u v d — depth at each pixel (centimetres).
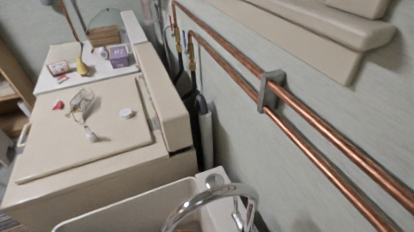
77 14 206.3
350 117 29.8
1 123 227.8
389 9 21.9
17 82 201.1
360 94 27.5
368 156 28.9
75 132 90.0
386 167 27.0
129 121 93.4
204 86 93.4
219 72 71.7
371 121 27.1
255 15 41.5
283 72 39.8
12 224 156.4
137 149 84.2
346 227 36.7
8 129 220.1
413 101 22.3
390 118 24.9
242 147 71.7
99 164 79.7
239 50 54.3
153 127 93.0
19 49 208.8
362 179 30.9
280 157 50.5
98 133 88.8
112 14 185.8
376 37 20.9
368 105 26.9
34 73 226.3
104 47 154.5
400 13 21.2
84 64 132.9
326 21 24.3
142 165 80.3
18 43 205.6
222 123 84.6
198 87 103.6
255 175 68.1
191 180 80.4
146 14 133.4
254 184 71.2
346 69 26.9
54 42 215.8
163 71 94.6
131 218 81.1
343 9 24.8
